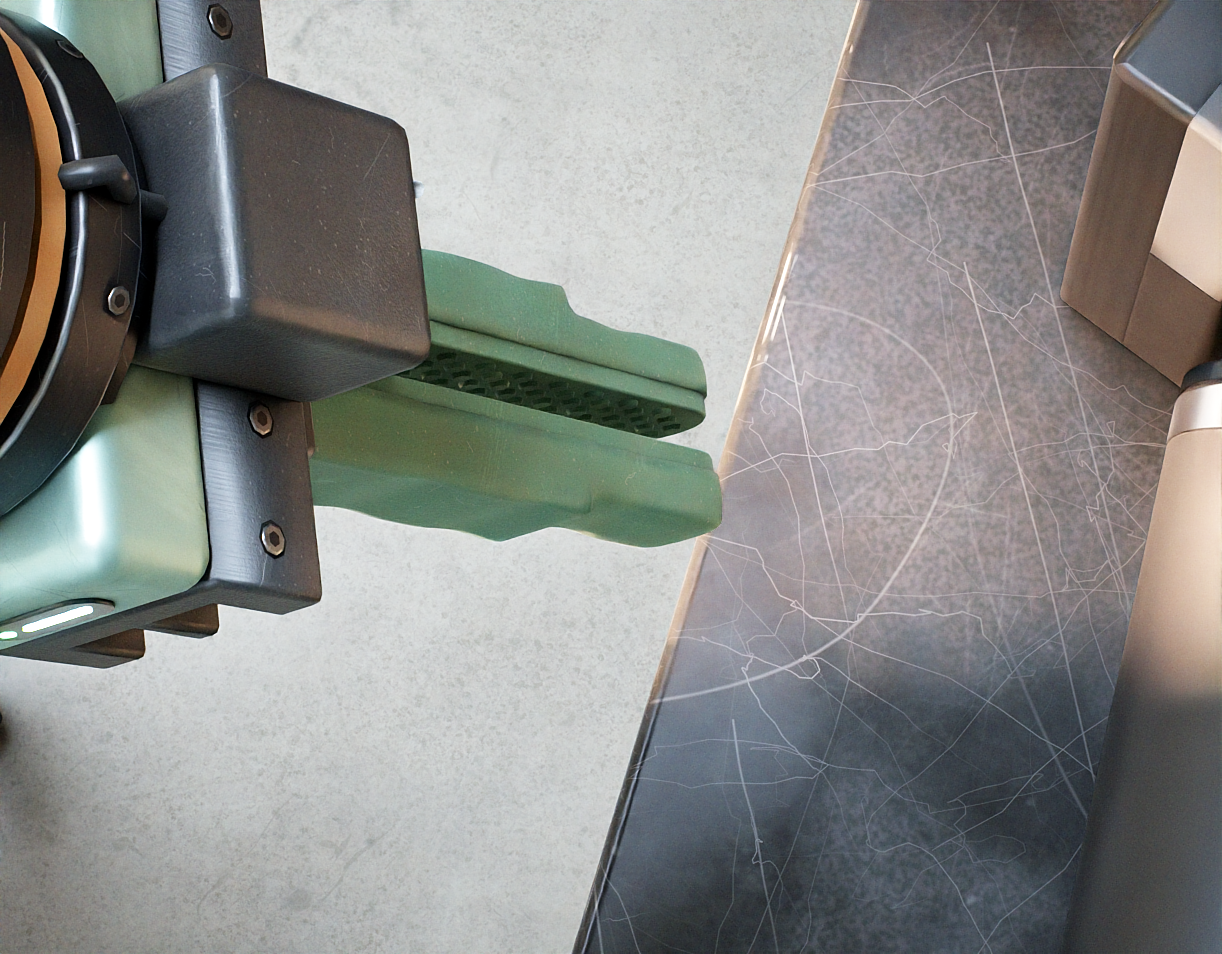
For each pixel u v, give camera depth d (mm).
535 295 519
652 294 1698
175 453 430
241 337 422
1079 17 809
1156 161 679
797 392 791
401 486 491
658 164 1713
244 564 437
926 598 779
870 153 803
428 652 1661
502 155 1717
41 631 439
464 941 1629
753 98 1719
